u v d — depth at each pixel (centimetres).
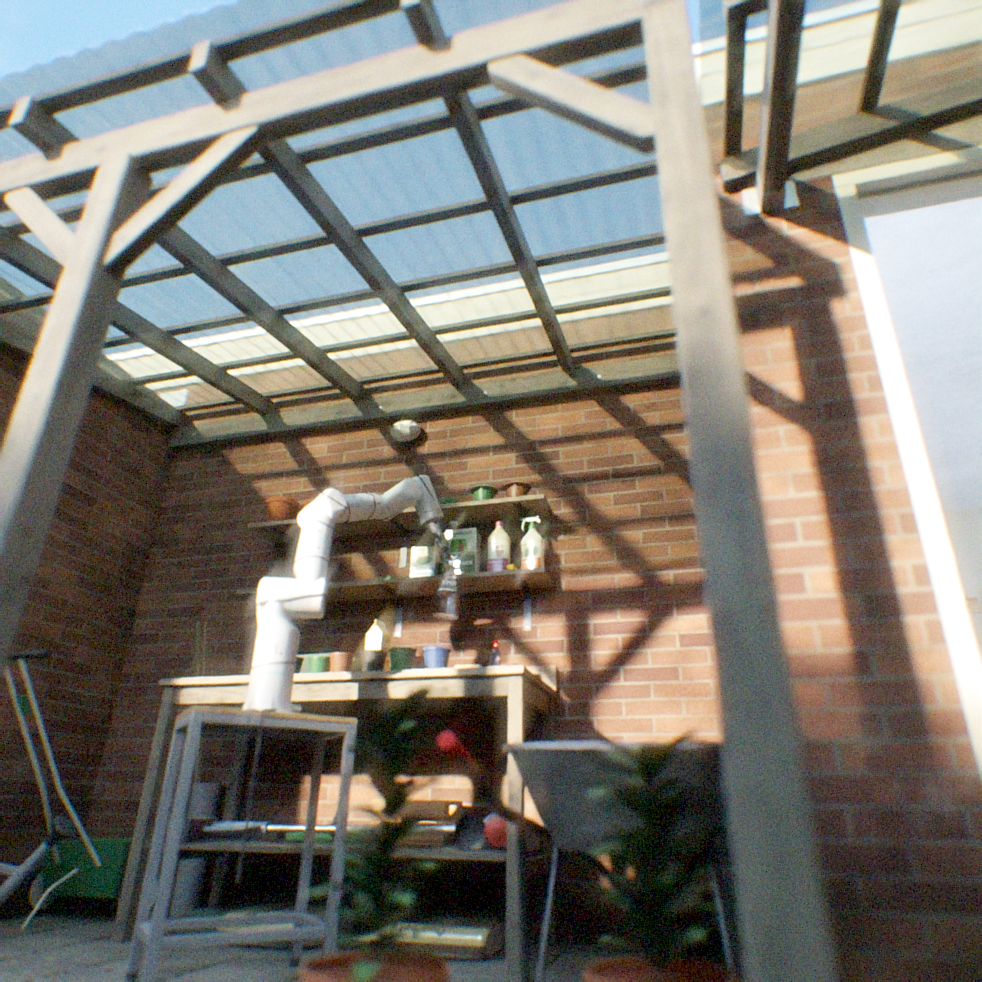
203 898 277.6
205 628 315.9
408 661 241.3
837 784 139.7
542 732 261.2
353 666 271.3
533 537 286.5
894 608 149.8
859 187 197.5
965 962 123.6
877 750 140.2
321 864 270.2
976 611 453.4
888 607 150.2
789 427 172.7
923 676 143.2
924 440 395.2
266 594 211.4
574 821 167.8
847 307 181.6
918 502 157.2
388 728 284.7
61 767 295.9
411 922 219.0
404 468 334.3
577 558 291.6
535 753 168.7
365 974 94.9
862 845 134.5
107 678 323.4
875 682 145.2
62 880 259.4
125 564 340.5
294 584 214.6
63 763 297.0
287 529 320.8
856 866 133.4
